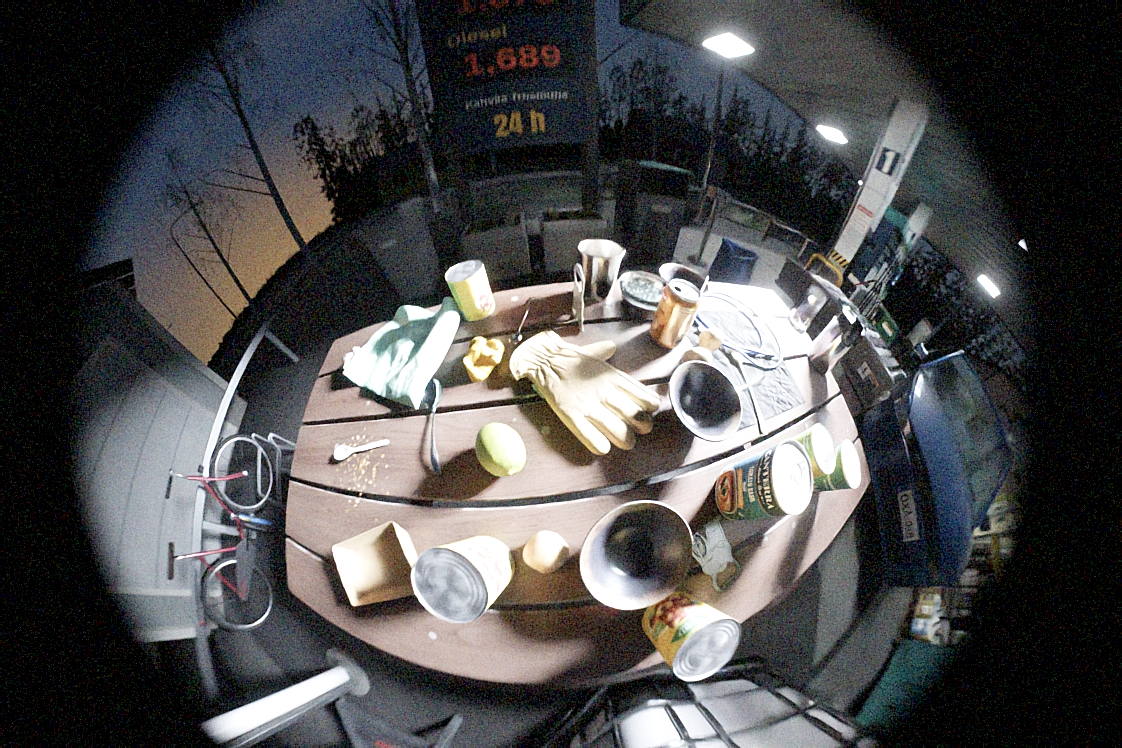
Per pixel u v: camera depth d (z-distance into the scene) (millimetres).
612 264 349
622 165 1196
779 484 130
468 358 338
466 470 274
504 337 396
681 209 1262
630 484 881
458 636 142
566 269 1758
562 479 263
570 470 269
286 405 1230
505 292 472
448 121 811
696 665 54
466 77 471
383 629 124
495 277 1736
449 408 334
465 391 340
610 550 201
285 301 1287
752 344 359
